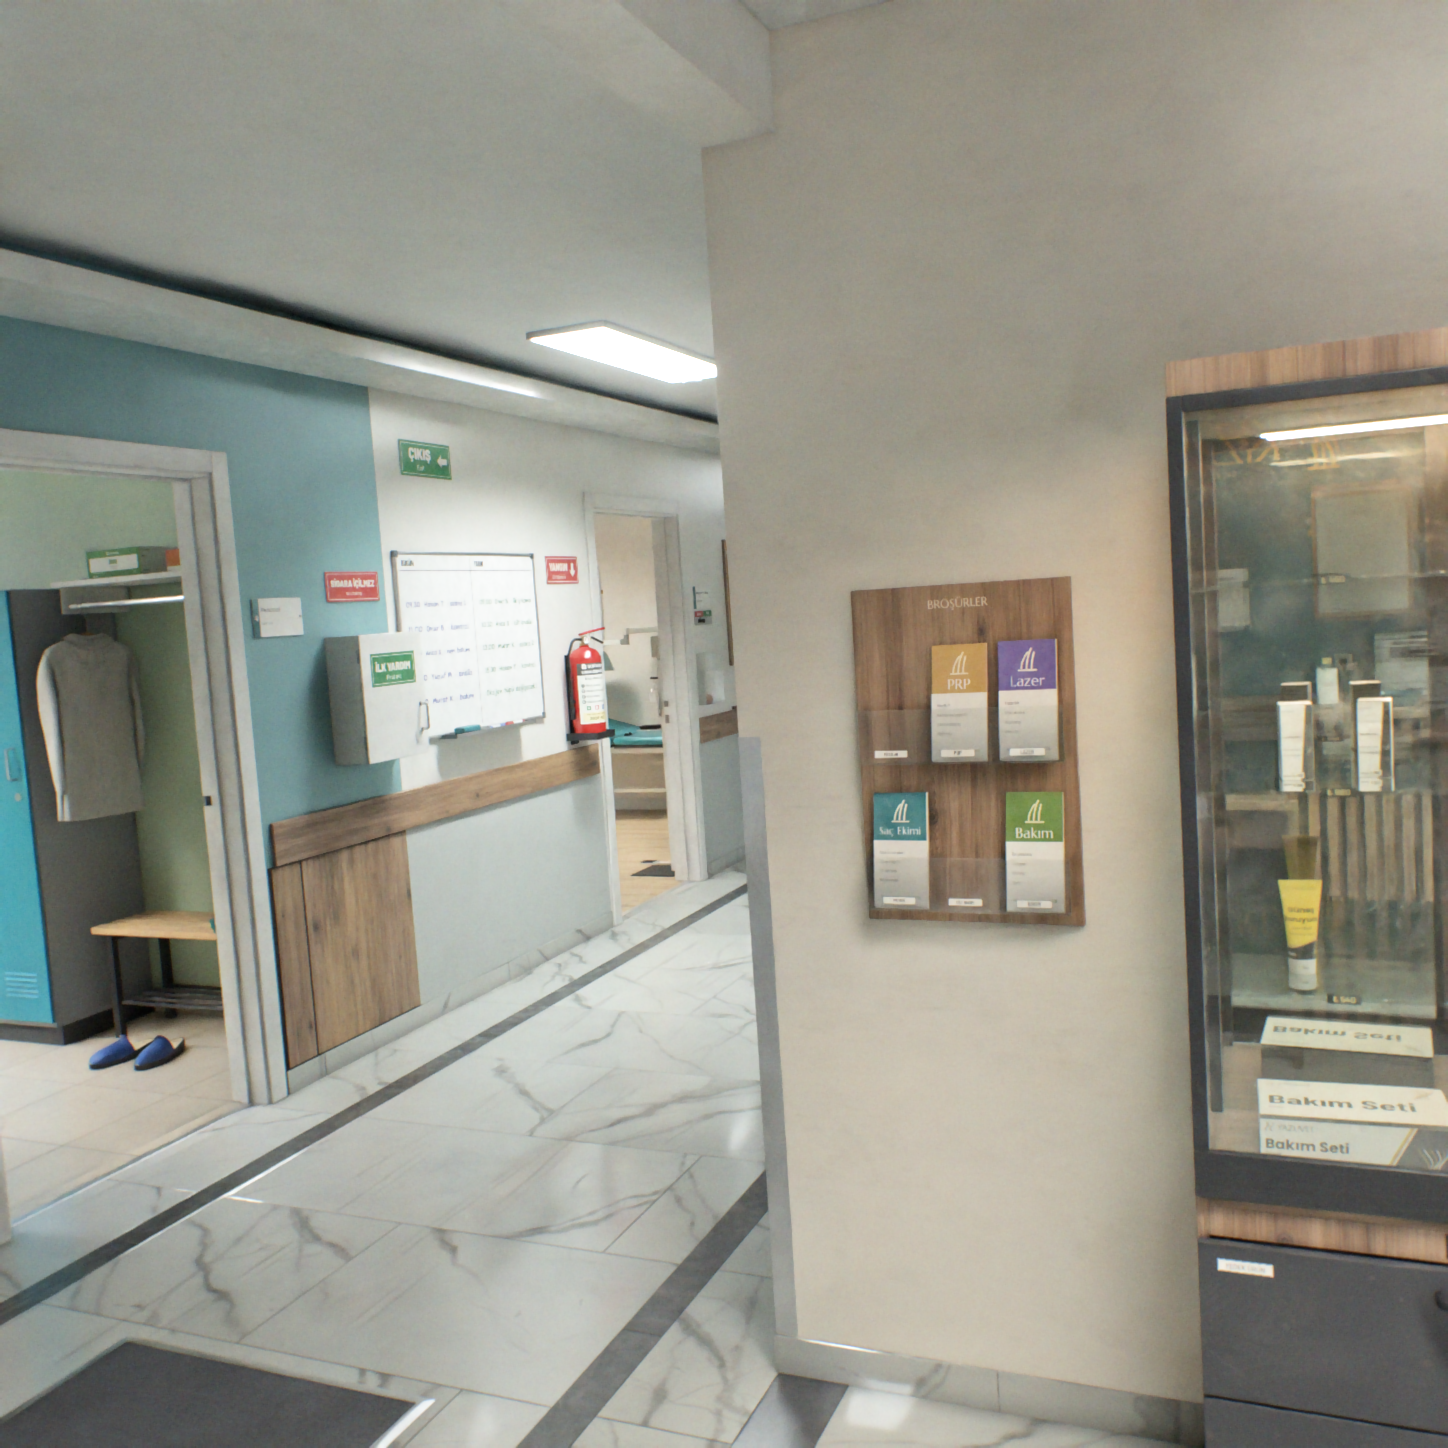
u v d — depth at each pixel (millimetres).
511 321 4715
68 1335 3067
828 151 2445
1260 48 2153
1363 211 2119
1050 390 2334
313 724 4749
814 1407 2608
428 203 3339
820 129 2447
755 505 2570
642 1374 2759
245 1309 3133
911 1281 2606
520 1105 4334
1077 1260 2472
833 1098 2631
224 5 2227
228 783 4415
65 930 5331
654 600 10435
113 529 5554
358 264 3853
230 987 4486
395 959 5128
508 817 5884
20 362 3699
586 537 6585
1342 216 2131
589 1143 3985
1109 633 2337
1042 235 2313
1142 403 2277
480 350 5182
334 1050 4793
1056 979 2435
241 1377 2840
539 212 3473
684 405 6916
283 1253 3404
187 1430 2662
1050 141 2293
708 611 7904
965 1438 2482
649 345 5171
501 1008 5435
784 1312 2720
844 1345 2672
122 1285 3290
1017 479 2372
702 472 7895
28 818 5206
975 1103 2518
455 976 5489
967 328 2379
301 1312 3102
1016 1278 2522
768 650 2590
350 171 3070
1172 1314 2414
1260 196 2174
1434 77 2063
